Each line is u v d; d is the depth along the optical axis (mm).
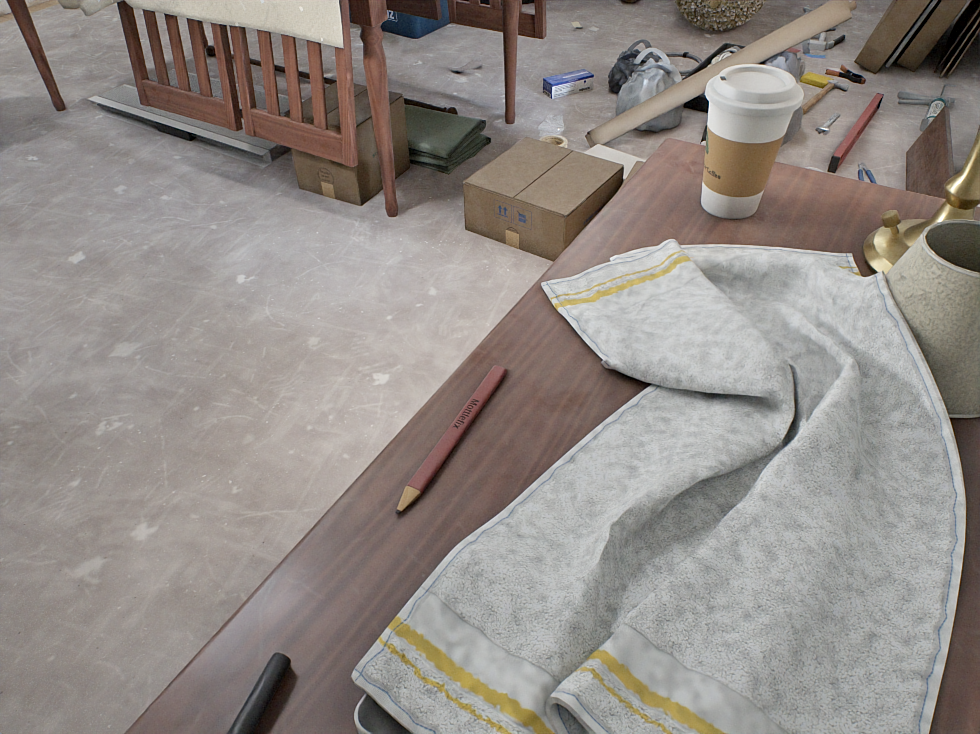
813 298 719
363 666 455
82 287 2233
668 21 3803
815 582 498
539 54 3513
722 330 650
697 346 649
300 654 485
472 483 584
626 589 509
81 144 2902
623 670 455
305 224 2471
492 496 574
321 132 2182
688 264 741
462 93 3208
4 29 3821
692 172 933
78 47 3637
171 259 2334
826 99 3108
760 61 2631
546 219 2219
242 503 1649
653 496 534
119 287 2231
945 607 498
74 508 1645
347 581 523
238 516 1624
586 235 834
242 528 1601
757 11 3597
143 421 1833
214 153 2838
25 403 1883
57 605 1477
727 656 462
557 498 566
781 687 453
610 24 3786
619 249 814
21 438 1798
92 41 3694
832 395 589
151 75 3382
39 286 2239
